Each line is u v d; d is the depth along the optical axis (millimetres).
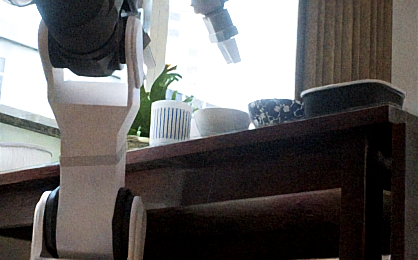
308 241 2526
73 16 1575
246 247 2670
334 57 3593
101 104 1798
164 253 2830
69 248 1813
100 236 1797
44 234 1823
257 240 2648
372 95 1638
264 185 1762
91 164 1803
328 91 1687
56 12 1578
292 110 1788
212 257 2750
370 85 1640
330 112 1679
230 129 1872
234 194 1809
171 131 1954
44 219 1822
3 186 2263
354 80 3656
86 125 1801
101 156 1799
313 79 3452
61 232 1802
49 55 1749
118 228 1795
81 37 1618
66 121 1803
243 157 1814
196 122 1902
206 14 2321
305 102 1725
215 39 2313
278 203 2253
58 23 1573
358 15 3722
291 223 2504
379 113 1554
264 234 2635
